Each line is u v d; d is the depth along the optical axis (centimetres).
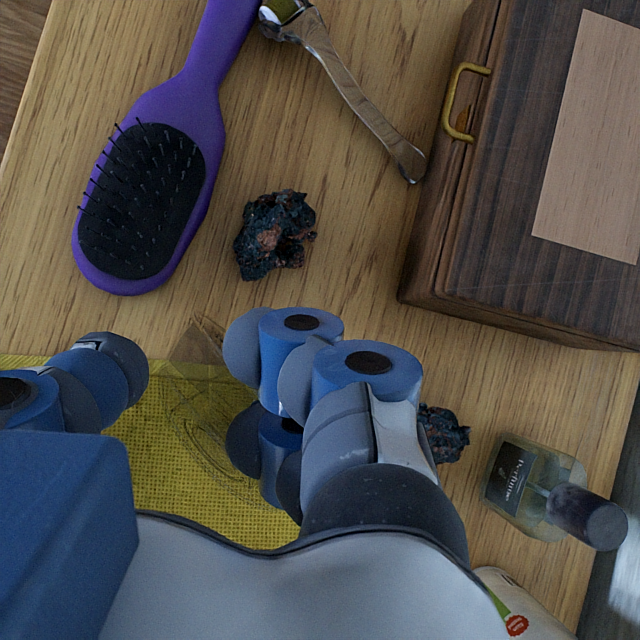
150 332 30.5
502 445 32.4
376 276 32.5
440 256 26.6
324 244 32.0
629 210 26.0
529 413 34.0
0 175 29.3
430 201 30.2
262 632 5.2
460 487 33.3
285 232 28.8
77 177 29.9
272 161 31.5
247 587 5.6
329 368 10.2
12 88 115.0
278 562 6.2
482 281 24.8
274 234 27.6
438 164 30.5
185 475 30.7
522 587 31.1
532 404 34.0
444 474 33.1
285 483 12.5
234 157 31.2
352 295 32.3
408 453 8.3
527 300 25.2
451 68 32.8
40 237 29.6
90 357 13.2
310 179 31.9
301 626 5.3
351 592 5.5
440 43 33.2
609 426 34.9
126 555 5.2
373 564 5.7
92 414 12.3
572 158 25.5
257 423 13.8
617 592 34.5
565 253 25.5
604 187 25.8
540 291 25.3
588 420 34.6
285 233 28.8
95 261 28.0
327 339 11.7
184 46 30.8
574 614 34.4
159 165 28.4
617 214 25.9
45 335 29.6
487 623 6.0
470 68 25.6
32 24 115.6
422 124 33.0
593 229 25.7
